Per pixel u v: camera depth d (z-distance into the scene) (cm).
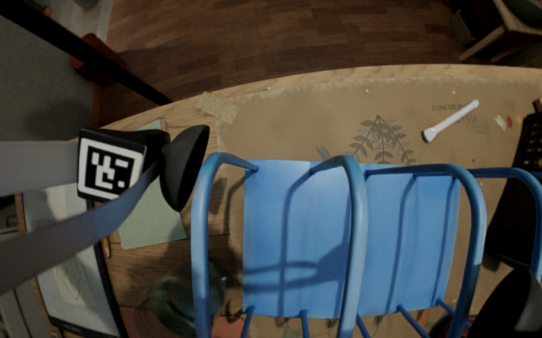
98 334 21.9
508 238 15.6
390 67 21.0
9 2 13.3
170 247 22.2
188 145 6.8
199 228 6.6
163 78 103.0
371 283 18.6
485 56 89.0
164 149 7.7
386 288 18.5
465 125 20.0
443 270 18.0
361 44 95.6
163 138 7.9
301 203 19.5
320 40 97.3
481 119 19.8
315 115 21.5
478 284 19.0
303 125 21.5
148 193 22.3
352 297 6.1
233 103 22.1
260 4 100.6
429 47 92.6
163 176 6.8
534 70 18.9
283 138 21.6
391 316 19.9
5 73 45.5
